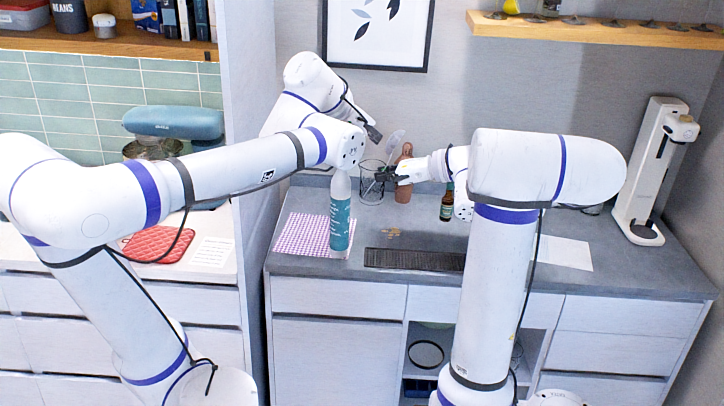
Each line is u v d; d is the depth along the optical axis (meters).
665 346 1.829
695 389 1.851
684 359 1.925
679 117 1.706
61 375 1.885
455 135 2.001
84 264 0.944
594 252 1.831
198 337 1.743
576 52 1.831
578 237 1.904
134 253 1.632
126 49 1.581
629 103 1.914
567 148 0.928
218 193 0.968
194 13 1.656
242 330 1.748
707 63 1.833
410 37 1.816
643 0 1.740
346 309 1.801
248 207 1.602
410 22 1.791
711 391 1.767
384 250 1.773
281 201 2.174
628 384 1.927
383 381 1.968
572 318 1.782
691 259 1.824
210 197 0.960
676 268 1.776
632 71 1.856
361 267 1.697
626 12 1.760
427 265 1.716
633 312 1.760
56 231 0.757
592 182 0.921
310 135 1.137
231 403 1.135
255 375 1.879
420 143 2.023
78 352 1.799
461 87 1.908
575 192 0.935
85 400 1.921
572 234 1.919
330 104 1.322
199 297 1.657
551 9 1.694
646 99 1.904
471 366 1.080
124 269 0.990
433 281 1.695
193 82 1.922
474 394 1.093
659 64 1.841
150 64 1.895
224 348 1.763
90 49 1.585
